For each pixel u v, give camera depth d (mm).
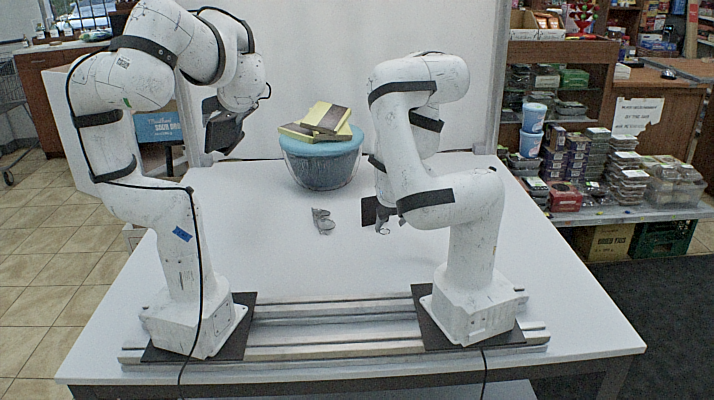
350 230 1181
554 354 785
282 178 1476
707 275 2097
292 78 1515
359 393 1326
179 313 731
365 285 980
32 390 1600
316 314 864
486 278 754
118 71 565
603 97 2185
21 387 1610
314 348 767
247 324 814
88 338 844
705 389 1510
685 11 3705
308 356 765
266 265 1053
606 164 2297
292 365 774
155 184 685
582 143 2123
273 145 1602
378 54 1488
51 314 1990
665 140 2326
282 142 1320
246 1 1374
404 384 808
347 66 1508
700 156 2916
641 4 3488
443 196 650
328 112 1353
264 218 1248
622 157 2103
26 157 3827
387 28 1455
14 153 3937
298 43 1461
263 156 1627
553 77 2209
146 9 574
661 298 1971
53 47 3287
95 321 887
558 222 2030
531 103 2133
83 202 3002
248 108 870
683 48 3830
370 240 1137
